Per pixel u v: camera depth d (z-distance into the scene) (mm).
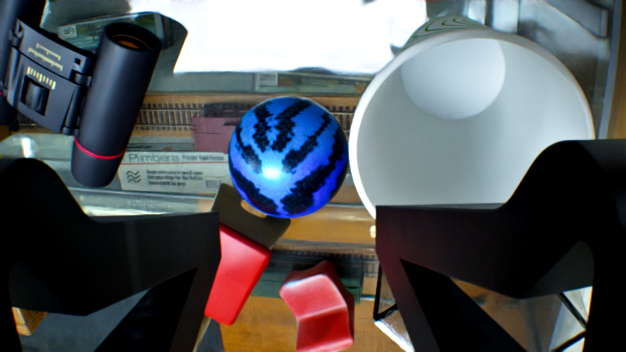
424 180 214
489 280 59
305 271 315
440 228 74
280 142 233
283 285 311
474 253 63
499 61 250
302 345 306
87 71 256
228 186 306
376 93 180
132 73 256
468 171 223
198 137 491
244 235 273
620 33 252
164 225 76
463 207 70
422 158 227
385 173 196
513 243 53
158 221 73
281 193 237
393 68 154
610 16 277
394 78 239
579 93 148
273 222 298
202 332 321
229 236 269
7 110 286
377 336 1581
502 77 253
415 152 228
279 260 567
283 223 302
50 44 247
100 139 273
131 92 263
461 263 67
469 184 214
